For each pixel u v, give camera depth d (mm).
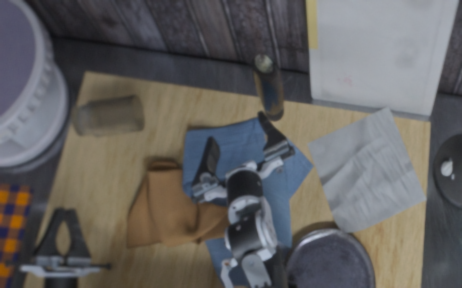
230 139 1109
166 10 1061
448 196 1074
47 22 1157
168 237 1021
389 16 935
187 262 1032
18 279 1015
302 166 1096
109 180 1078
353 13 940
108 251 1034
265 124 753
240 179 692
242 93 1148
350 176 1095
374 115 1138
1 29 990
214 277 1025
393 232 1063
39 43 985
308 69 1175
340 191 1085
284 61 1162
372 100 1128
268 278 674
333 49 1019
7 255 1026
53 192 1067
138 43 1178
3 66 967
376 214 1072
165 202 1032
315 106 1142
